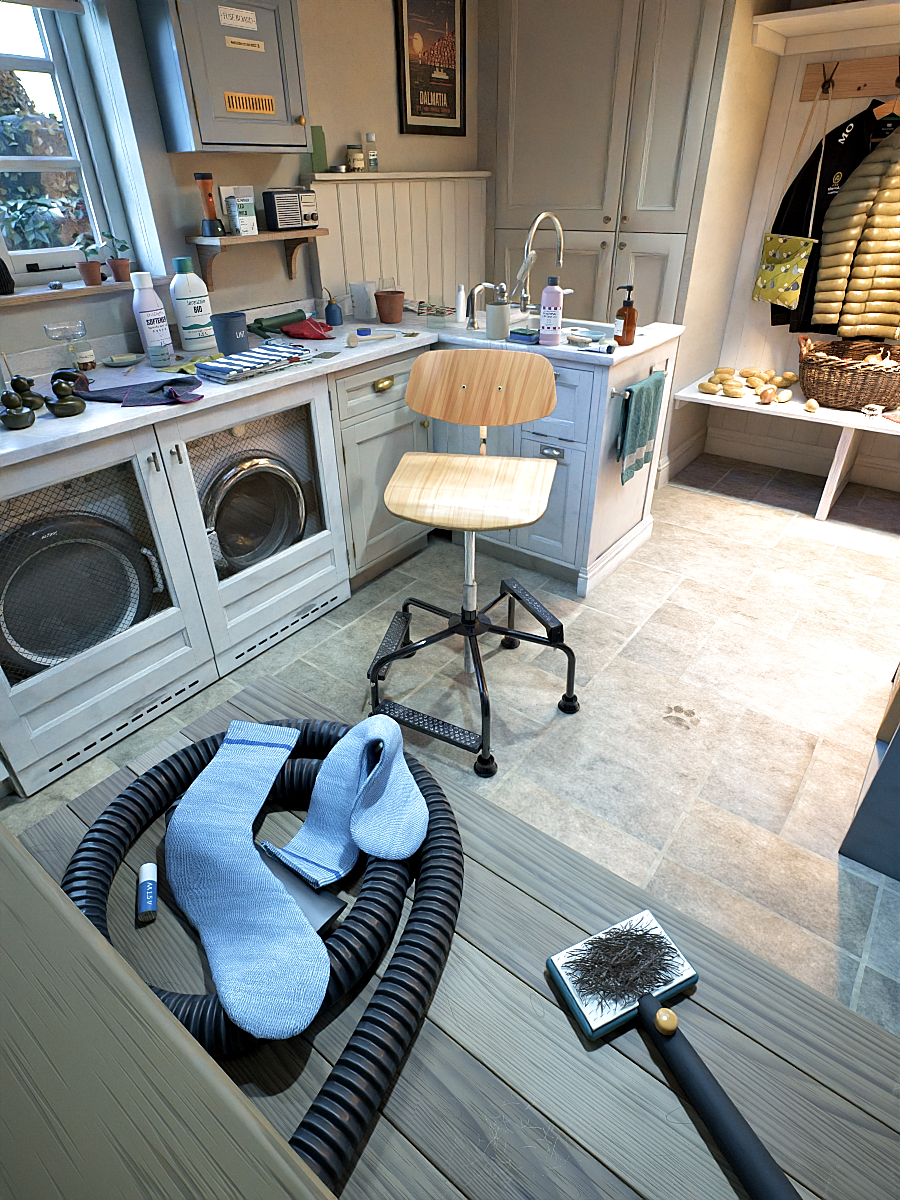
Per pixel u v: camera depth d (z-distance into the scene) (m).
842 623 2.432
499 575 2.768
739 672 2.204
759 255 3.341
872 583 2.662
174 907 0.556
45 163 2.062
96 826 0.583
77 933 0.121
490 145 3.240
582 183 3.070
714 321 3.408
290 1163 0.093
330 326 2.559
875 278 3.005
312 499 2.377
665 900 1.519
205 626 2.083
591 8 2.745
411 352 2.435
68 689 1.781
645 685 2.157
